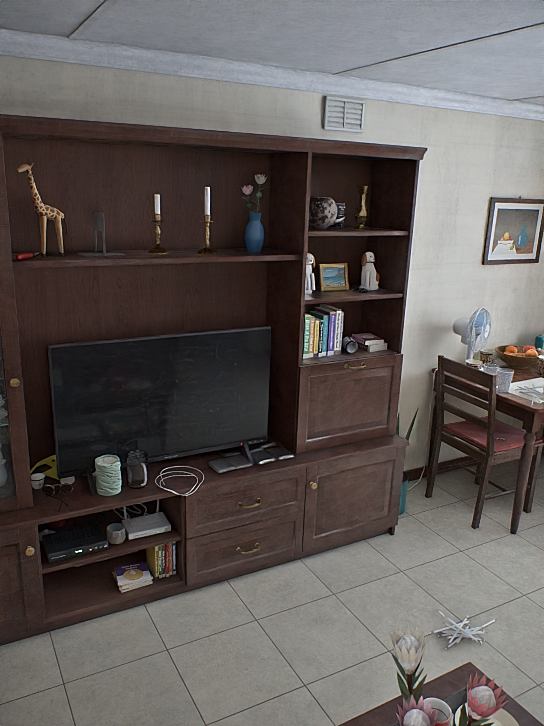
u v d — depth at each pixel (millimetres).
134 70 2480
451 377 3557
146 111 2546
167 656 2382
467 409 4005
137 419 2557
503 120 3488
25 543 2285
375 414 3078
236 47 2357
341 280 3024
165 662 2351
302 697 2211
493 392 3133
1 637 2341
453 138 3351
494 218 3646
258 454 2842
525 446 3180
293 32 2098
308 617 2629
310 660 2388
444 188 3415
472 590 2844
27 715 2091
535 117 3589
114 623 2551
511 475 4031
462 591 2835
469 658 2424
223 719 2107
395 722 1606
